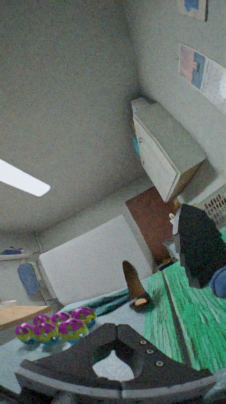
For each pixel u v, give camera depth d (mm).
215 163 1022
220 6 153
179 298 331
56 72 965
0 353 207
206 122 861
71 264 1487
